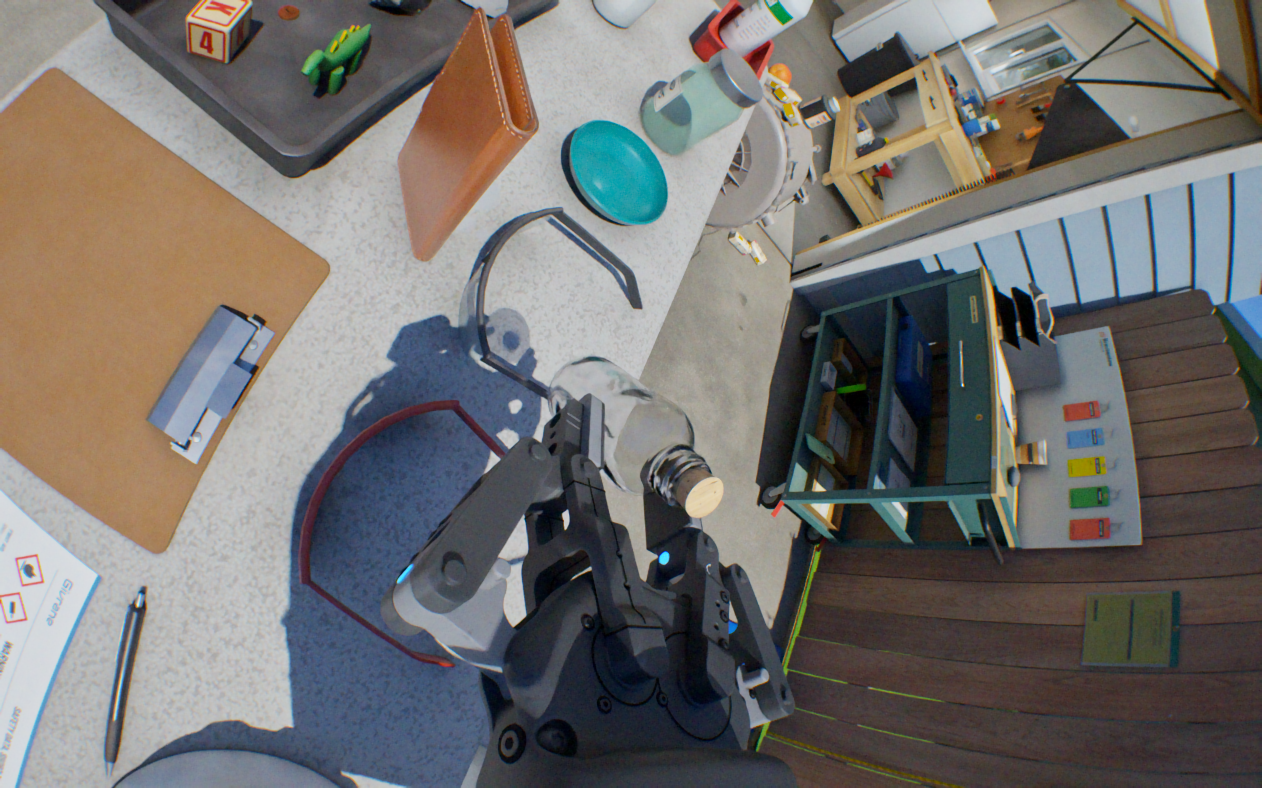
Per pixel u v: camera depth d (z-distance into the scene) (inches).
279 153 9.45
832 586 69.77
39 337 6.58
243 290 10.19
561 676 3.57
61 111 6.45
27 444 6.24
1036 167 50.29
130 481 7.96
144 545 7.96
